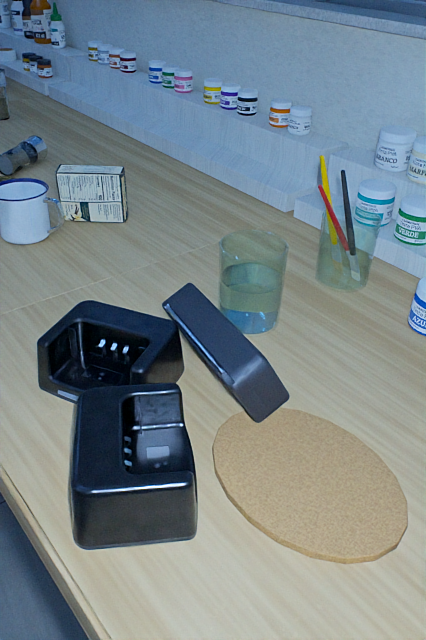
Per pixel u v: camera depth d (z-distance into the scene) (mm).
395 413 632
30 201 889
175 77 1337
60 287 826
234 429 593
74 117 1515
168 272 869
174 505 470
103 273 861
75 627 1194
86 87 1634
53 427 601
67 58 1675
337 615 446
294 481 540
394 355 717
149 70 1410
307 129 1103
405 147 935
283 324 765
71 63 1657
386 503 523
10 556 1321
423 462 575
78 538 479
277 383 572
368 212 922
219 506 526
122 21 1545
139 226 995
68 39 1805
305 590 462
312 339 740
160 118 1399
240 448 572
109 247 929
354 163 991
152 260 898
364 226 937
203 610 447
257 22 1175
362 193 919
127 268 875
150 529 480
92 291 819
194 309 643
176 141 1265
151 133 1316
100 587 460
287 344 729
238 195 1118
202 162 1202
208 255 916
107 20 1600
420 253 865
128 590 458
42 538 494
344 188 736
